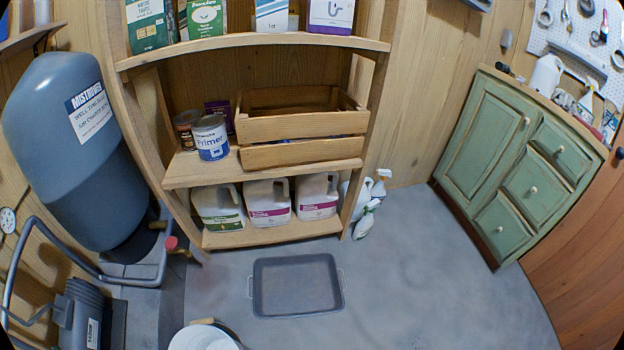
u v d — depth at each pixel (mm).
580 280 286
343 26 371
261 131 474
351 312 683
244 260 830
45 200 196
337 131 538
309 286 765
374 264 858
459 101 906
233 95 646
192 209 947
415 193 1239
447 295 710
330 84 711
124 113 322
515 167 617
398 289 758
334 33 379
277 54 593
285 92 662
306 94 689
